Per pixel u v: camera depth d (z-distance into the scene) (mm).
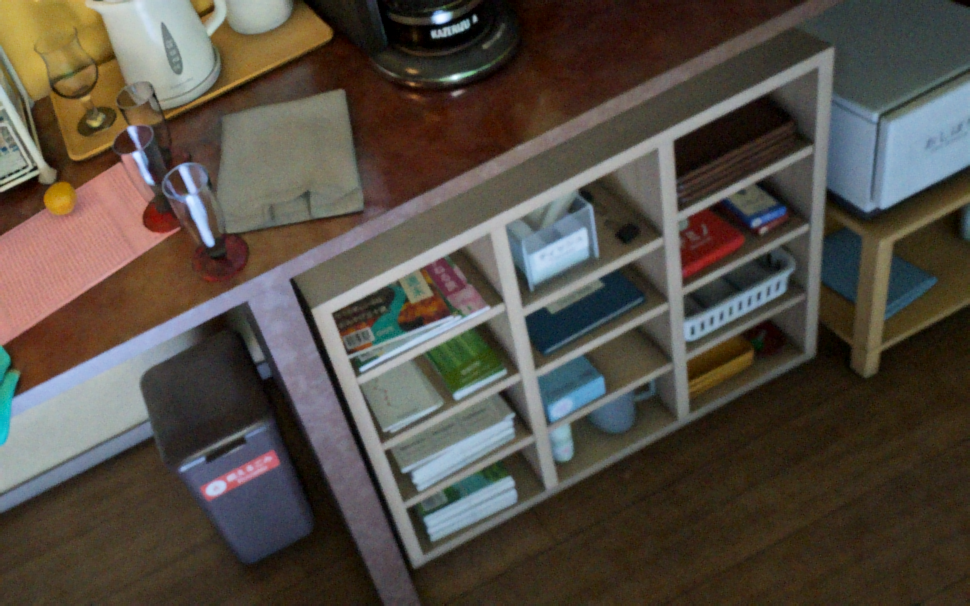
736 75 1316
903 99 1327
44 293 1144
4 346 1095
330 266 1292
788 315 1658
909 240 1708
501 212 1262
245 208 1134
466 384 1444
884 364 1622
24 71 1550
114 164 1321
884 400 1574
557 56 1171
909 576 1365
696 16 1140
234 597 1691
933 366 1591
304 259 1051
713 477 1570
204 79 1378
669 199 1350
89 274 1143
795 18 1099
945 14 1428
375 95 1238
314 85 1306
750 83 1294
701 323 1579
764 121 1407
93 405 1961
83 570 1841
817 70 1316
